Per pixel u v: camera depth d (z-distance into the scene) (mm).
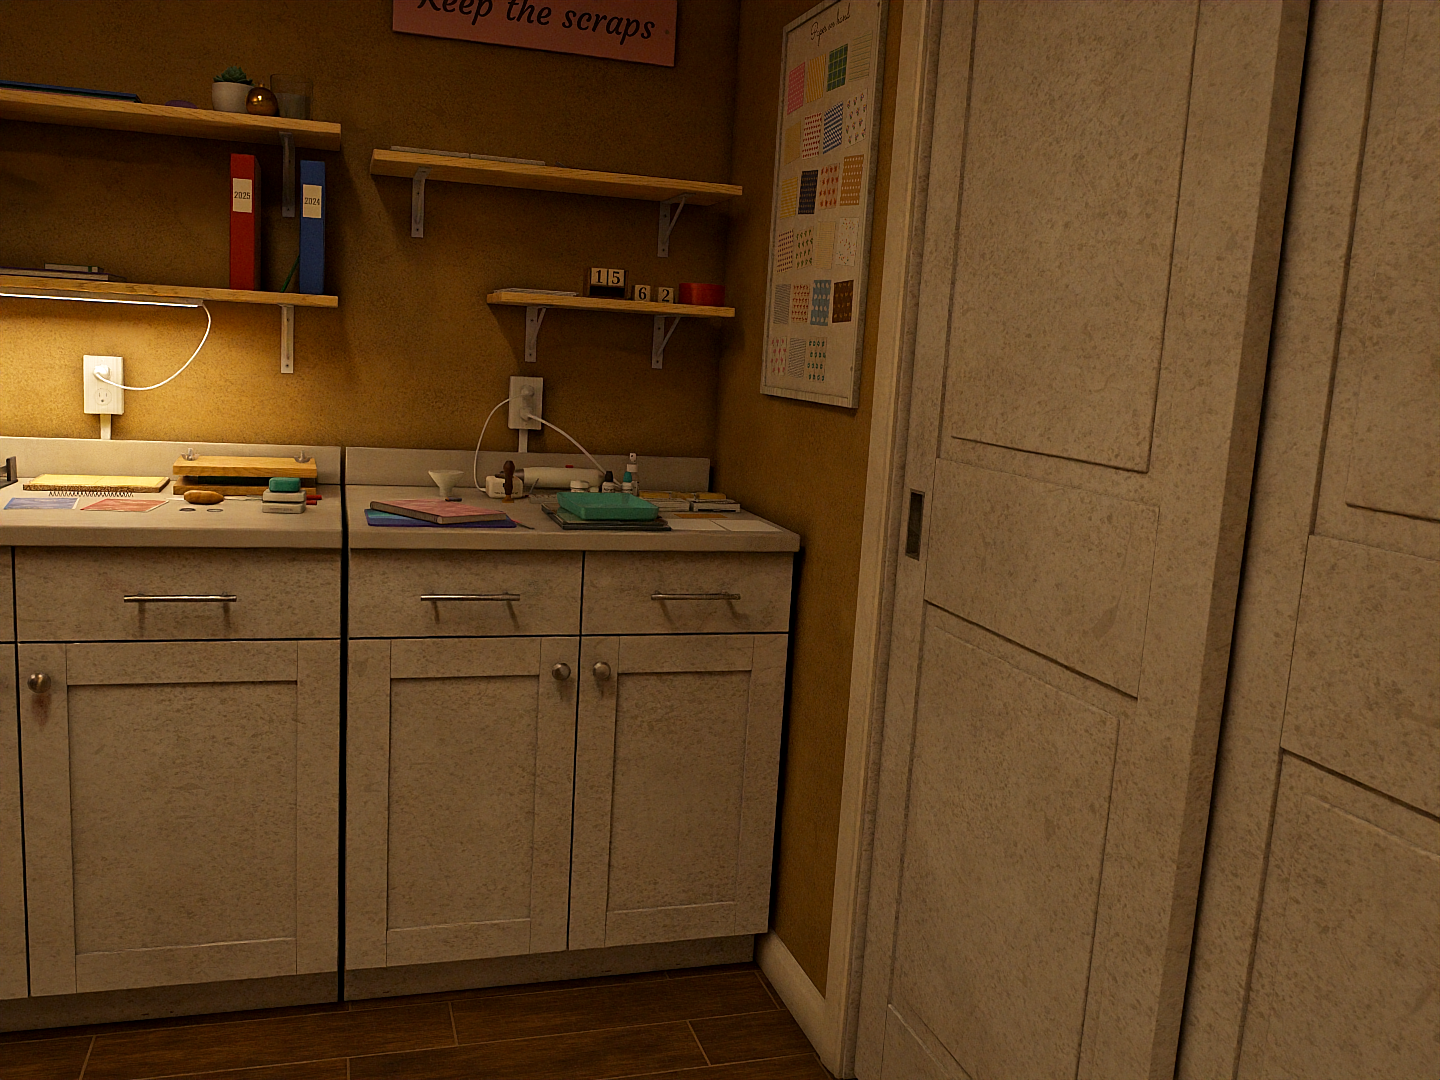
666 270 2780
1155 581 1368
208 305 2508
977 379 1754
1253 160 1225
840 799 2157
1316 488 1205
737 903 2413
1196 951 1360
